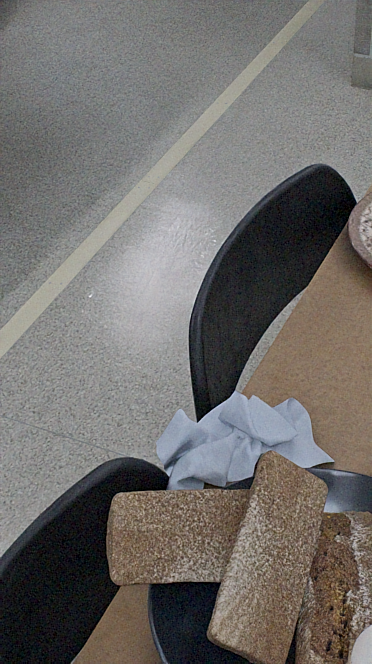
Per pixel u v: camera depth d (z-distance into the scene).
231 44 3.534
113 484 0.970
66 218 2.742
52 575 0.934
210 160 2.945
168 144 3.024
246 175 2.876
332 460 1.034
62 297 2.478
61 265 2.578
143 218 2.728
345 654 0.824
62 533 0.933
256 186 2.830
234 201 2.776
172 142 3.032
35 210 2.777
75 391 2.222
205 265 2.557
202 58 3.458
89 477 0.953
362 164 2.898
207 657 0.851
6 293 2.498
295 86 3.278
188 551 0.862
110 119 3.154
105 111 3.195
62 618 0.960
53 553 0.929
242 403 1.024
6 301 2.474
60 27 3.696
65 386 2.235
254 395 1.114
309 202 1.373
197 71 3.385
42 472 2.044
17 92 3.316
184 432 1.009
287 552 0.870
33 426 2.144
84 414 2.166
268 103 3.197
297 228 1.369
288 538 0.875
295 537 0.879
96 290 2.495
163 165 2.929
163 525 0.853
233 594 0.830
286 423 1.037
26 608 0.909
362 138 3.010
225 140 3.030
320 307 1.227
